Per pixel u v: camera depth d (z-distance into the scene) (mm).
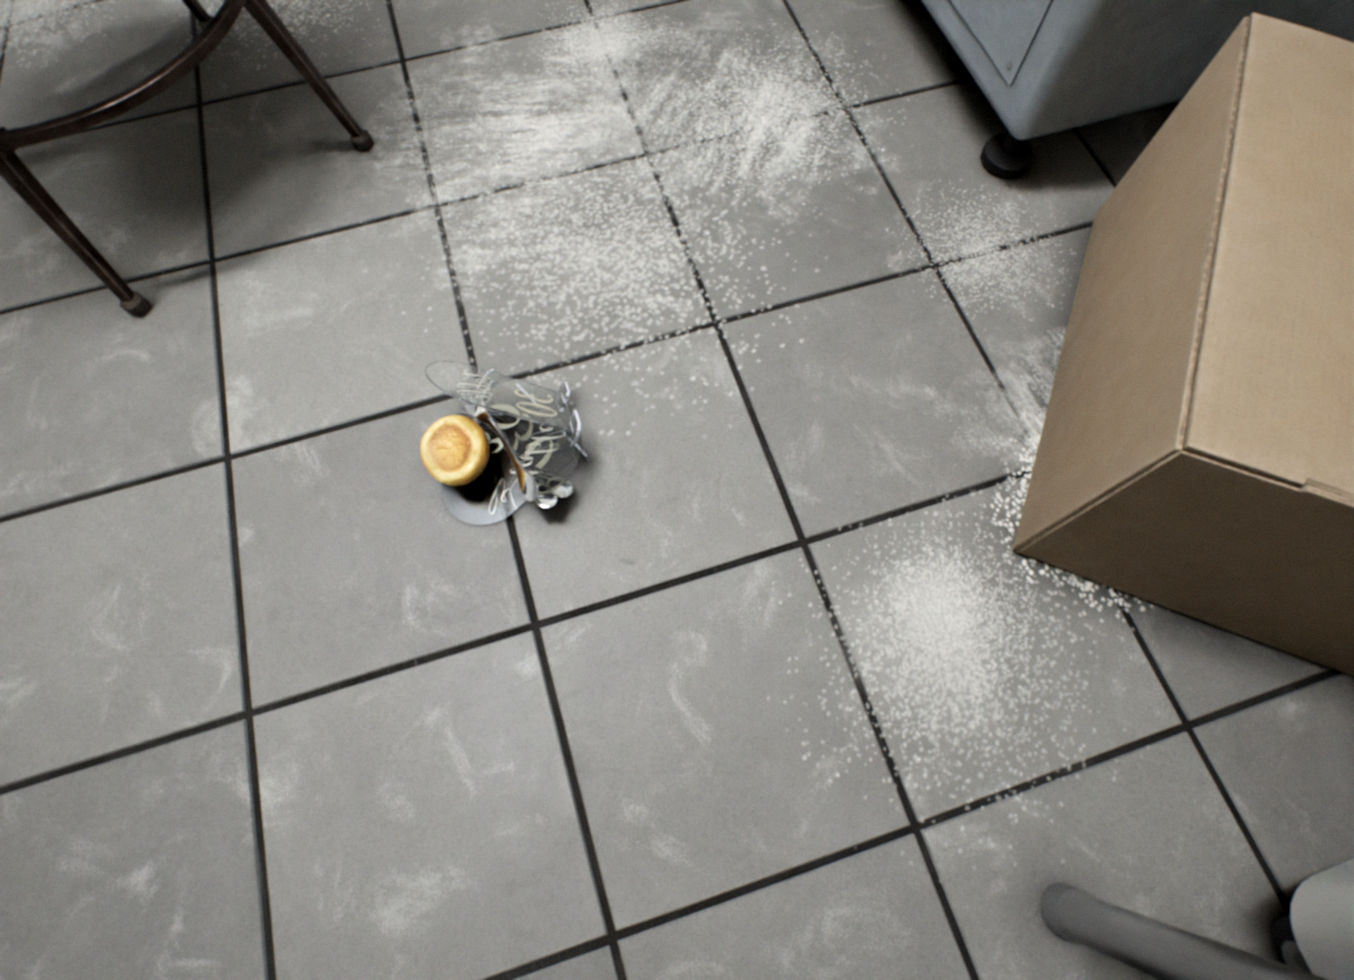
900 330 800
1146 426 514
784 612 681
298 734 640
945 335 798
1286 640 639
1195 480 482
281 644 670
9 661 664
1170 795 620
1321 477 448
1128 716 645
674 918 587
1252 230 523
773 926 583
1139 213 698
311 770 628
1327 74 586
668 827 611
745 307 812
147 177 889
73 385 776
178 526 714
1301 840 606
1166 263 588
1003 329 801
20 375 781
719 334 800
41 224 861
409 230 856
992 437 750
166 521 716
